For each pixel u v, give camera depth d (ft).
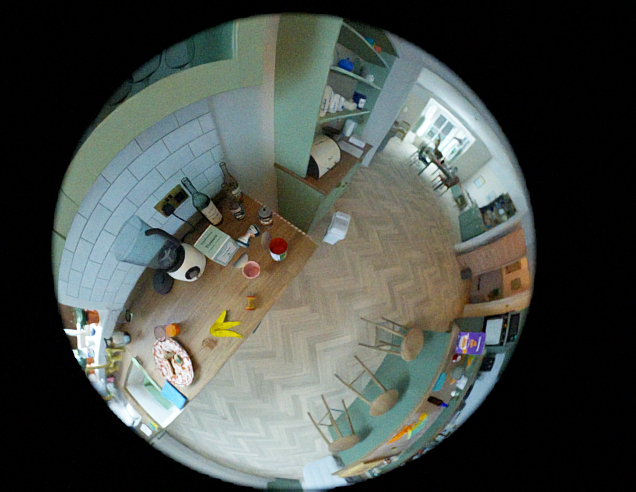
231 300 1.662
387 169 8.184
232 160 1.798
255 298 1.711
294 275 1.873
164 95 0.170
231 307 1.632
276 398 3.237
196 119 0.877
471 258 5.081
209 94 0.336
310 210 3.356
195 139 1.067
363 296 4.830
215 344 1.433
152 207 1.134
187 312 1.514
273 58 0.663
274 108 1.524
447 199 9.066
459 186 8.933
